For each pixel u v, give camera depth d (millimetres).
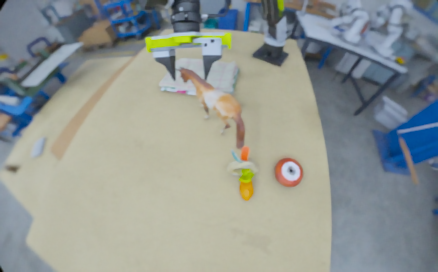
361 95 1442
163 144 382
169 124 414
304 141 385
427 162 1169
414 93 1942
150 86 503
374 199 1031
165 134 398
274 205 304
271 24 446
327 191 313
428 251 667
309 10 1336
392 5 608
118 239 259
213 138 391
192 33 229
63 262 211
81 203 292
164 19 2970
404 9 528
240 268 240
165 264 241
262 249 258
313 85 1807
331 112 1566
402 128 1106
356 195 1070
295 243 260
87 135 398
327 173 336
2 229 750
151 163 355
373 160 1236
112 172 339
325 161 353
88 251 236
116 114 439
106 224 273
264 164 354
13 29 2019
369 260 771
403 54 1288
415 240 759
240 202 310
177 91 472
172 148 376
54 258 211
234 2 1921
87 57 2486
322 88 1785
